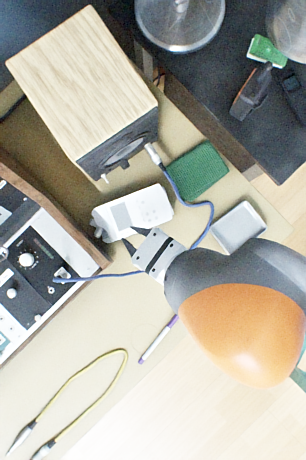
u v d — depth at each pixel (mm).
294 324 530
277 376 521
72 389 929
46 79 696
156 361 929
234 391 1668
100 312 929
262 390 1668
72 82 696
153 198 895
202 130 1569
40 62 696
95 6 1001
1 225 826
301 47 562
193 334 564
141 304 929
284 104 921
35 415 929
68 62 696
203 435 1667
